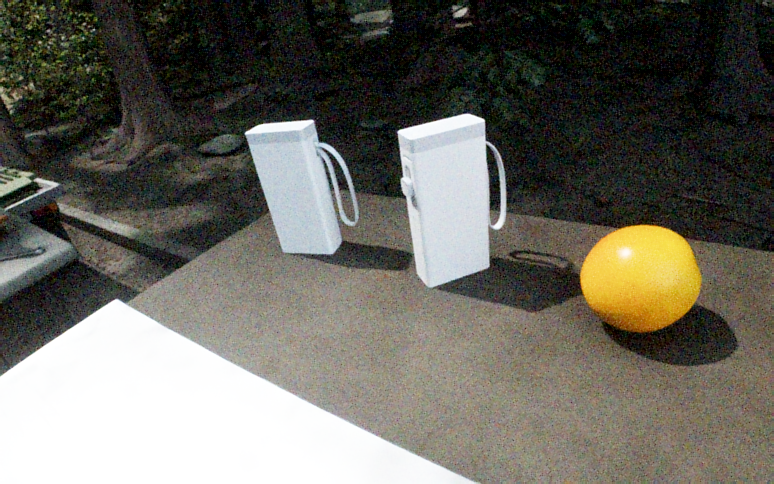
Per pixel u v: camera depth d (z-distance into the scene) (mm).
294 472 196
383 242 400
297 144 343
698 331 247
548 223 386
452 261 324
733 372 217
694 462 179
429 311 304
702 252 314
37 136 5882
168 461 209
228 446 213
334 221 396
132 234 2622
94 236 2999
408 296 323
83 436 228
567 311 283
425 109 2934
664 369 229
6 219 1319
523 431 212
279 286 361
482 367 253
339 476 192
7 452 219
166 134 5079
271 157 357
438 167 284
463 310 300
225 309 343
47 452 218
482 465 200
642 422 203
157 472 203
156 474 202
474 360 259
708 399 206
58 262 995
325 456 202
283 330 310
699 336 244
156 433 225
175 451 214
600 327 266
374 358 272
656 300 220
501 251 358
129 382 264
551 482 186
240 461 205
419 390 245
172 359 279
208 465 205
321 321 312
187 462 207
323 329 304
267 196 381
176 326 332
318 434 214
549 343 261
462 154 286
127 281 2335
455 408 231
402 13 2797
